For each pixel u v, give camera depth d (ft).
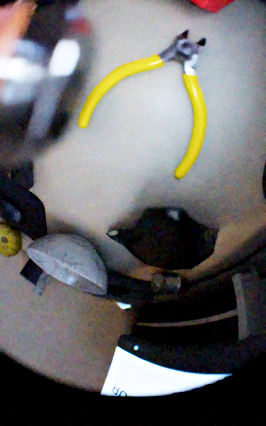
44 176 0.469
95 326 0.821
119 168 0.395
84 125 0.331
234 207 0.387
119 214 0.482
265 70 0.168
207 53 0.205
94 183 0.436
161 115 0.308
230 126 0.281
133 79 0.275
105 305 1.110
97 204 0.478
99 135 0.358
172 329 0.899
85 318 0.873
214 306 0.808
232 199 0.375
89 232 0.575
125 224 0.502
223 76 0.225
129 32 0.209
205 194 0.385
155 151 0.353
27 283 0.901
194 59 0.205
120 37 0.219
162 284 0.554
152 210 0.307
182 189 0.391
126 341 0.238
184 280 0.617
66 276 0.603
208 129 0.300
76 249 0.451
